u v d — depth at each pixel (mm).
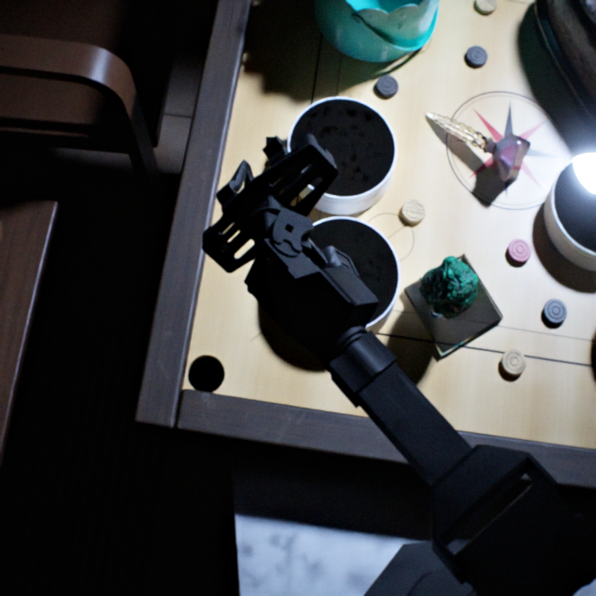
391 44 1307
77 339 1907
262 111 1328
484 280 1251
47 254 1527
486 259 1261
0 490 1660
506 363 1204
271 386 1194
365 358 830
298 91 1341
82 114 1595
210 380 1264
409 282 1247
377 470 1176
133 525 1785
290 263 873
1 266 1504
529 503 752
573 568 744
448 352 1215
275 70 1352
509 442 1158
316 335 848
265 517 1191
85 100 1604
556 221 1239
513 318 1234
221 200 1019
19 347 1459
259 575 1166
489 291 1246
